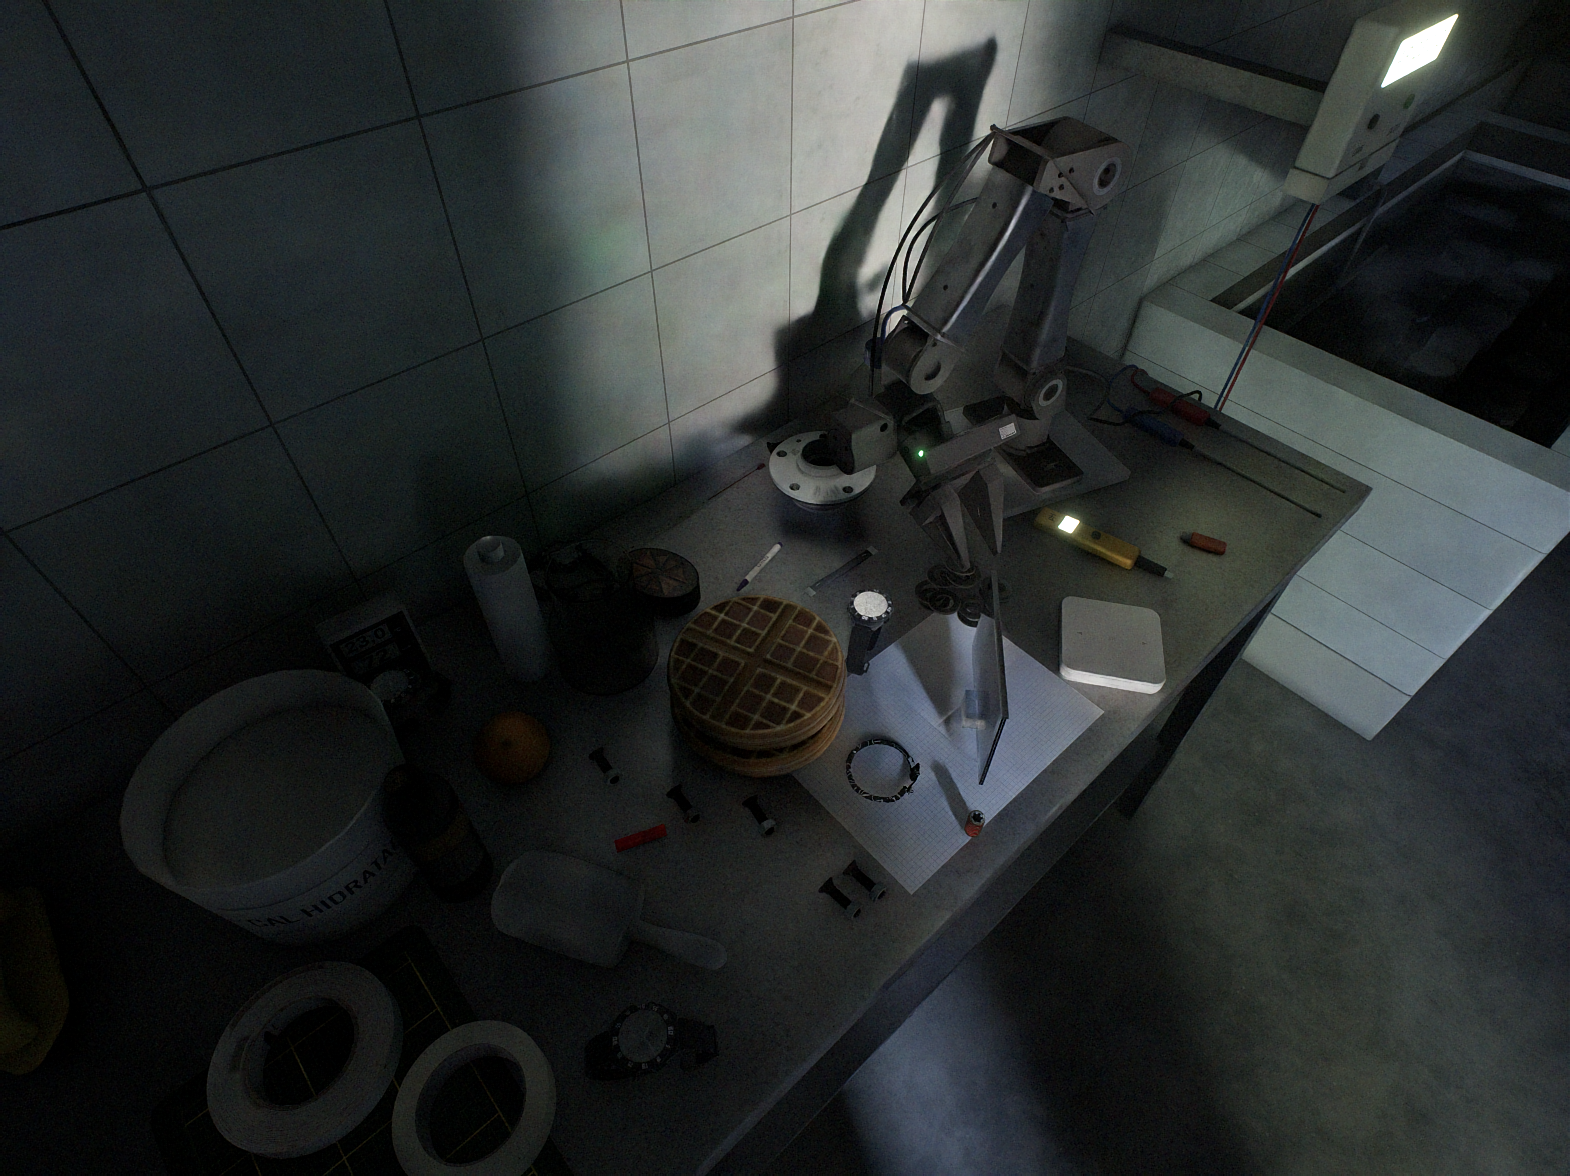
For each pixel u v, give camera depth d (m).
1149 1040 1.525
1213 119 1.594
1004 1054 1.508
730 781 0.853
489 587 0.816
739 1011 0.712
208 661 0.829
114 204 0.587
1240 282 1.885
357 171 0.677
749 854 0.803
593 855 0.801
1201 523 1.104
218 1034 0.698
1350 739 1.941
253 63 0.595
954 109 1.102
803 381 1.208
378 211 0.704
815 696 0.832
